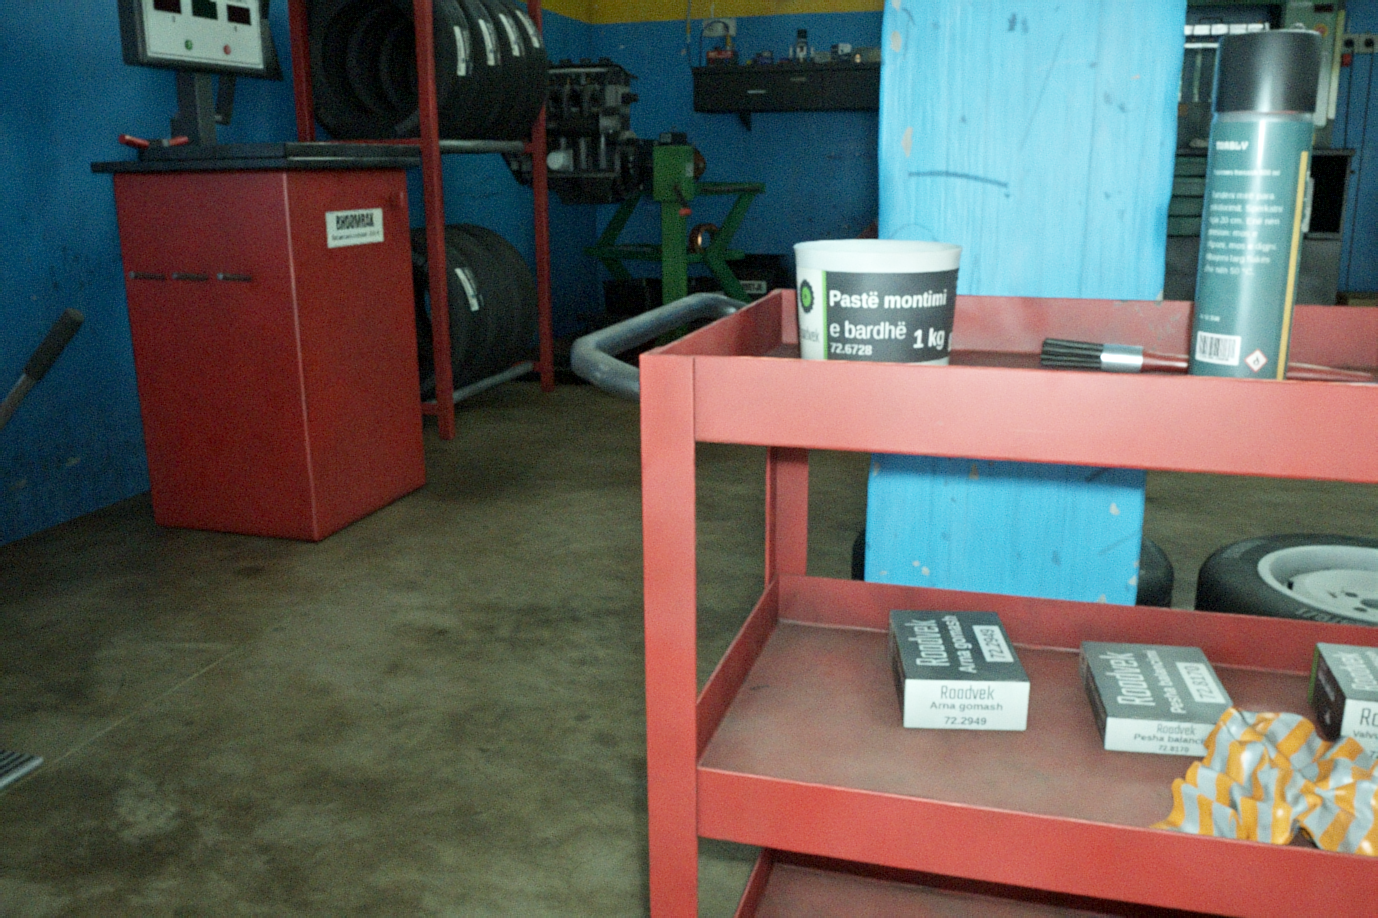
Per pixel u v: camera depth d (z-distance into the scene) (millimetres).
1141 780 848
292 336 2538
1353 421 607
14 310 2647
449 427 3648
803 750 900
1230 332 751
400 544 2651
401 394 2973
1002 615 1088
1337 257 4548
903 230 1208
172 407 2682
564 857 1441
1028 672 1034
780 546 1141
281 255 2496
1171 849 694
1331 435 612
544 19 5405
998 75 1142
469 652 2058
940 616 1049
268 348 2564
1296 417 615
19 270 2653
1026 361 980
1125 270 1154
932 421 673
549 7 5451
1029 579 1259
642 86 5978
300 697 1882
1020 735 919
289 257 2492
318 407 2621
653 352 720
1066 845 713
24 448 2702
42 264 2717
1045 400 652
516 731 1767
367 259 2777
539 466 3333
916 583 1296
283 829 1502
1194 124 4725
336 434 2698
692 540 732
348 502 2766
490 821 1522
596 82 4312
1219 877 690
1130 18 1095
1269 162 717
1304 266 4591
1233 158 729
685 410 712
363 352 2787
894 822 744
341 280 2676
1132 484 1203
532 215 5427
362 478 2819
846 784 849
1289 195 722
